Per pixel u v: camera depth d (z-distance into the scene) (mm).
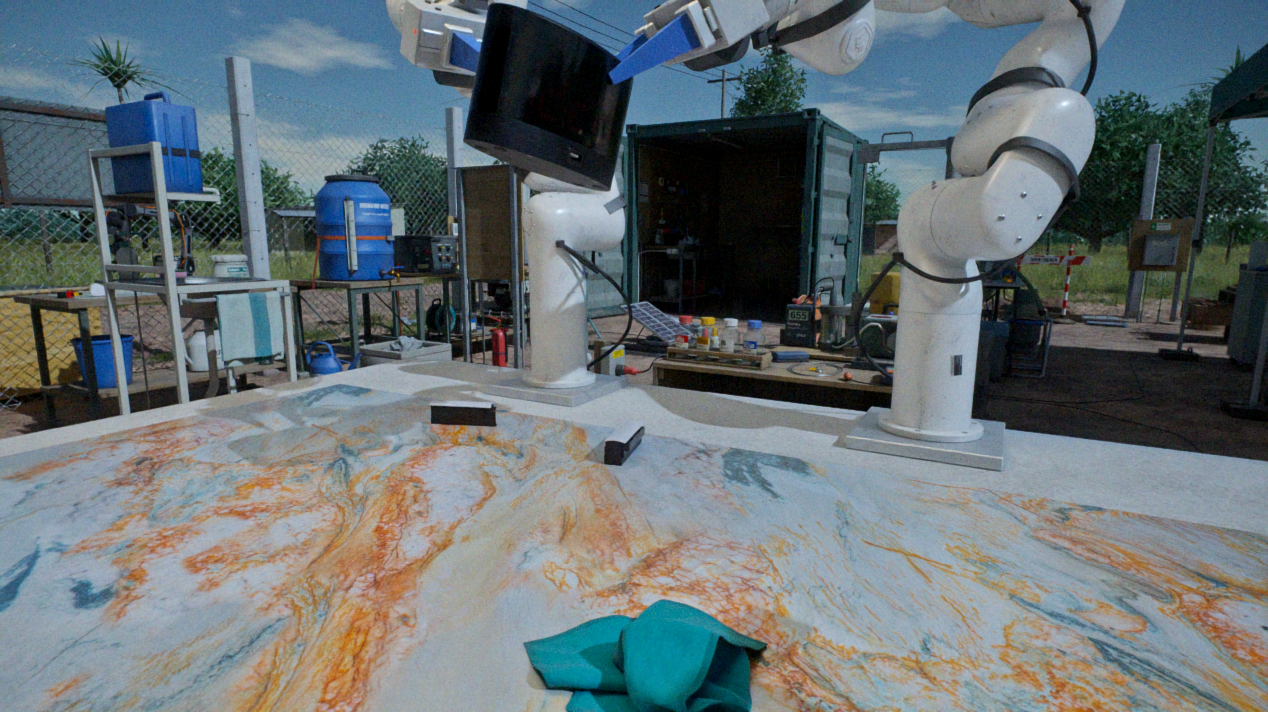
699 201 10683
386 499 673
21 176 3756
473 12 660
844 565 543
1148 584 515
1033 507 662
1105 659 423
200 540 581
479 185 4973
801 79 41891
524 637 443
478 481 724
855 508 657
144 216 33390
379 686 394
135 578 516
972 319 816
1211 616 472
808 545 577
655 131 8549
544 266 1085
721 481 728
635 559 551
